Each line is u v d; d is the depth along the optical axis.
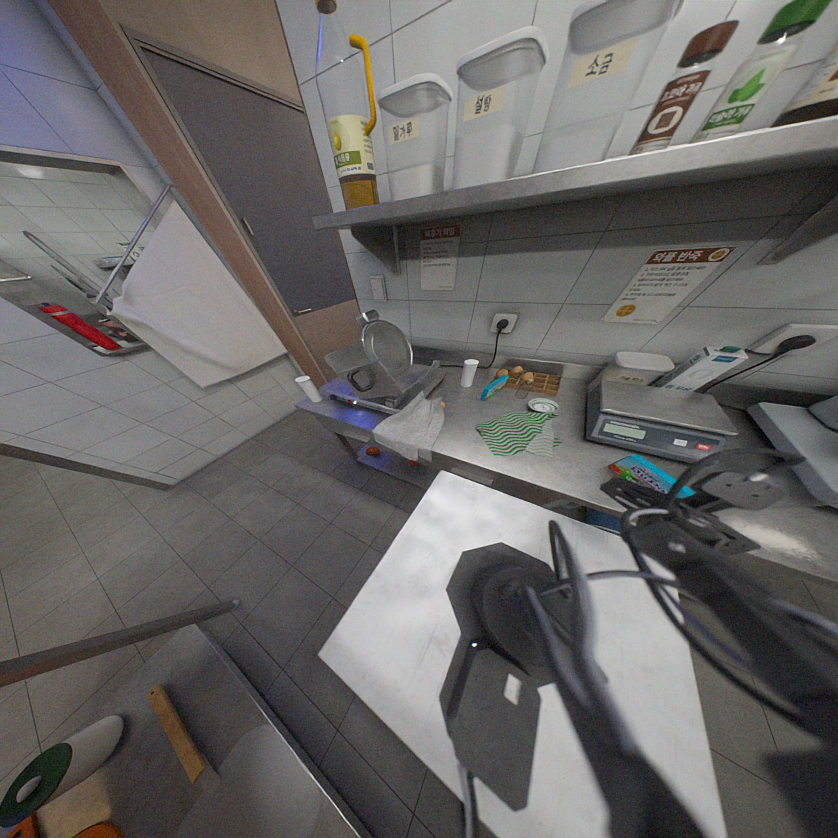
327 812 0.508
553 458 0.548
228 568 1.081
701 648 0.151
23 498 1.525
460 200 0.421
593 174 0.333
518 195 0.384
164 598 1.003
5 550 1.239
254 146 1.130
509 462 0.549
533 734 0.228
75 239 2.095
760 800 0.563
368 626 0.336
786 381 0.597
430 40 0.419
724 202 0.424
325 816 0.505
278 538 1.178
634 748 0.090
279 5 0.459
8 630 0.953
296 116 1.213
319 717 0.714
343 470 1.510
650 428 0.522
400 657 0.308
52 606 1.010
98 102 0.765
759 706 0.670
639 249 0.519
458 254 0.686
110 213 2.186
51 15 0.639
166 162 0.884
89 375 1.009
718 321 0.560
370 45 0.451
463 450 0.591
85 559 1.166
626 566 0.371
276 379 1.813
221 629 0.903
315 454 1.651
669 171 0.305
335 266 1.816
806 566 0.347
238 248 1.185
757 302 0.507
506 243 0.615
